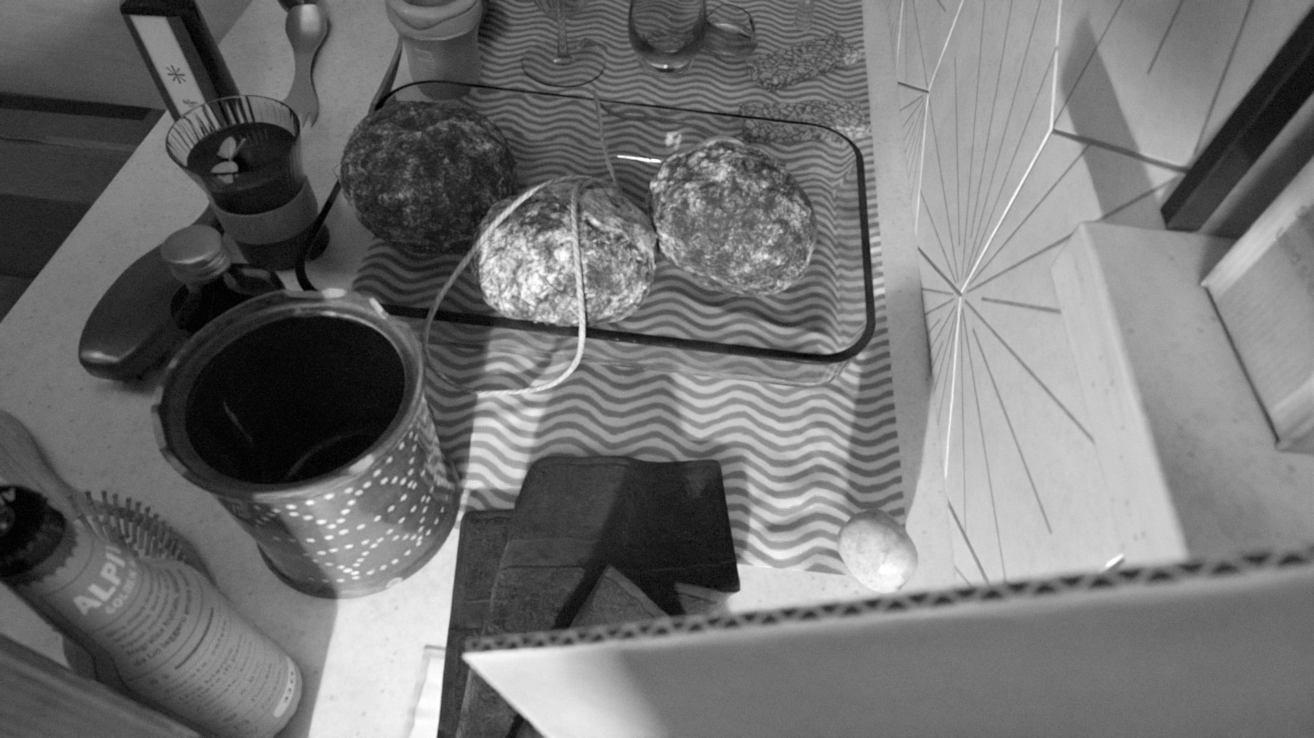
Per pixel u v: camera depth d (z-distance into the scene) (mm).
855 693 155
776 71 783
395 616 462
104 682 307
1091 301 305
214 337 410
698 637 147
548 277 494
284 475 497
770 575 491
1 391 533
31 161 1590
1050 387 403
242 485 364
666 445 540
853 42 851
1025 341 439
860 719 165
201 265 431
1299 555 104
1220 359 281
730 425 553
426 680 441
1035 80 467
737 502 518
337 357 461
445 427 537
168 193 652
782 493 524
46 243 1645
